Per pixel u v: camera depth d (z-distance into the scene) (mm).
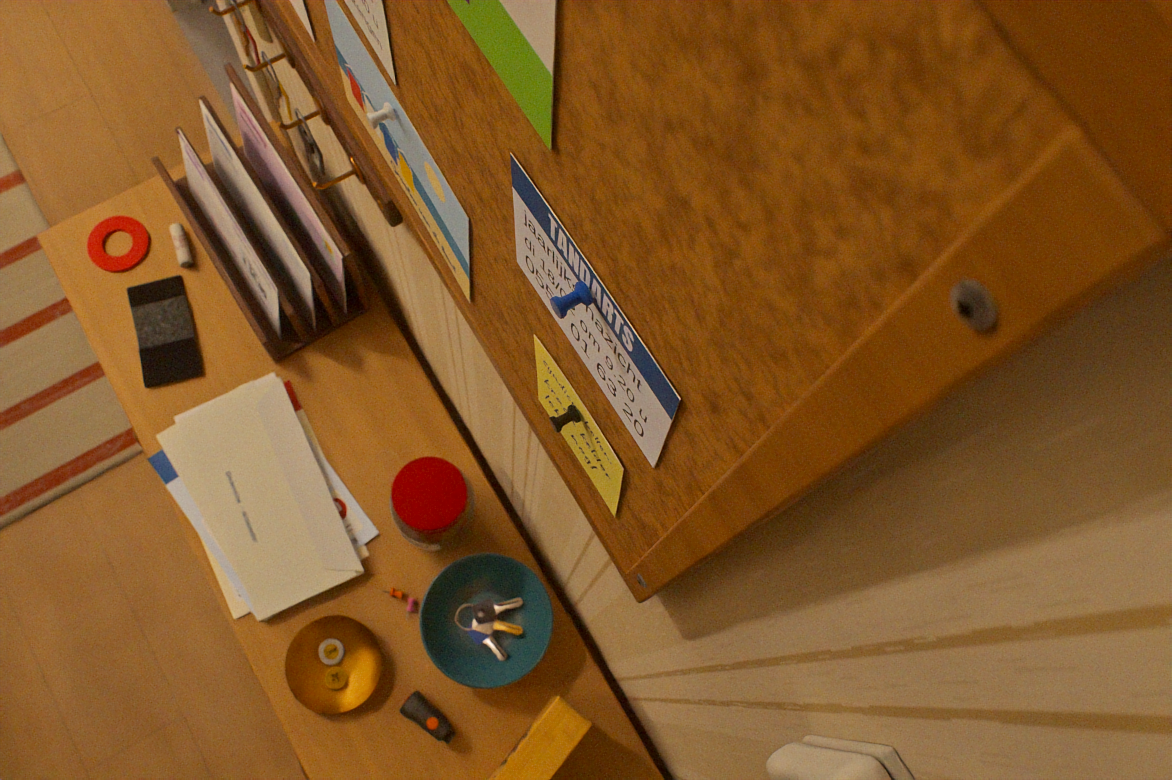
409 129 445
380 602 935
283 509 944
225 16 984
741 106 175
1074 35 98
